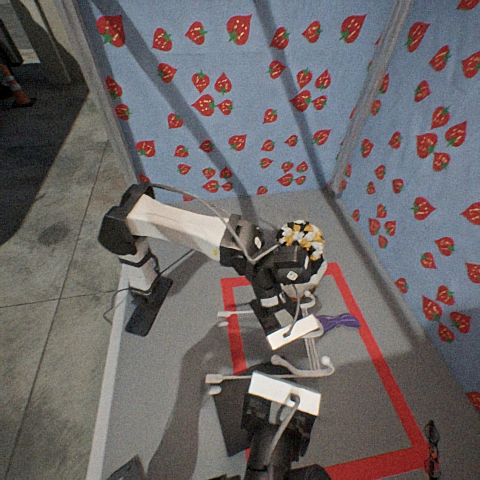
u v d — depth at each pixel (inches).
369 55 31.49
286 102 34.21
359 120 36.33
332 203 44.93
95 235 79.43
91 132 121.50
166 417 24.19
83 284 68.08
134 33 26.25
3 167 101.59
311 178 45.17
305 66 31.24
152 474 21.58
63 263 72.33
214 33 27.33
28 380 53.04
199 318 30.66
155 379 26.28
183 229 16.74
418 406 25.20
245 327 30.06
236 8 26.08
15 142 114.06
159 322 30.23
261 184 44.32
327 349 28.61
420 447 23.11
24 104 137.95
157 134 34.62
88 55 25.78
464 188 23.85
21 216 84.08
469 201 23.53
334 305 32.15
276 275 17.65
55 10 137.77
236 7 26.02
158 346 28.43
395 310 31.87
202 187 42.71
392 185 32.94
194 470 21.80
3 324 60.58
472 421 24.48
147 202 17.60
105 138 118.15
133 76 29.09
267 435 13.40
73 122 127.64
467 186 23.56
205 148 37.37
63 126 124.71
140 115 32.41
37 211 85.78
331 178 45.35
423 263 29.43
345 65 31.91
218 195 44.61
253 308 21.68
